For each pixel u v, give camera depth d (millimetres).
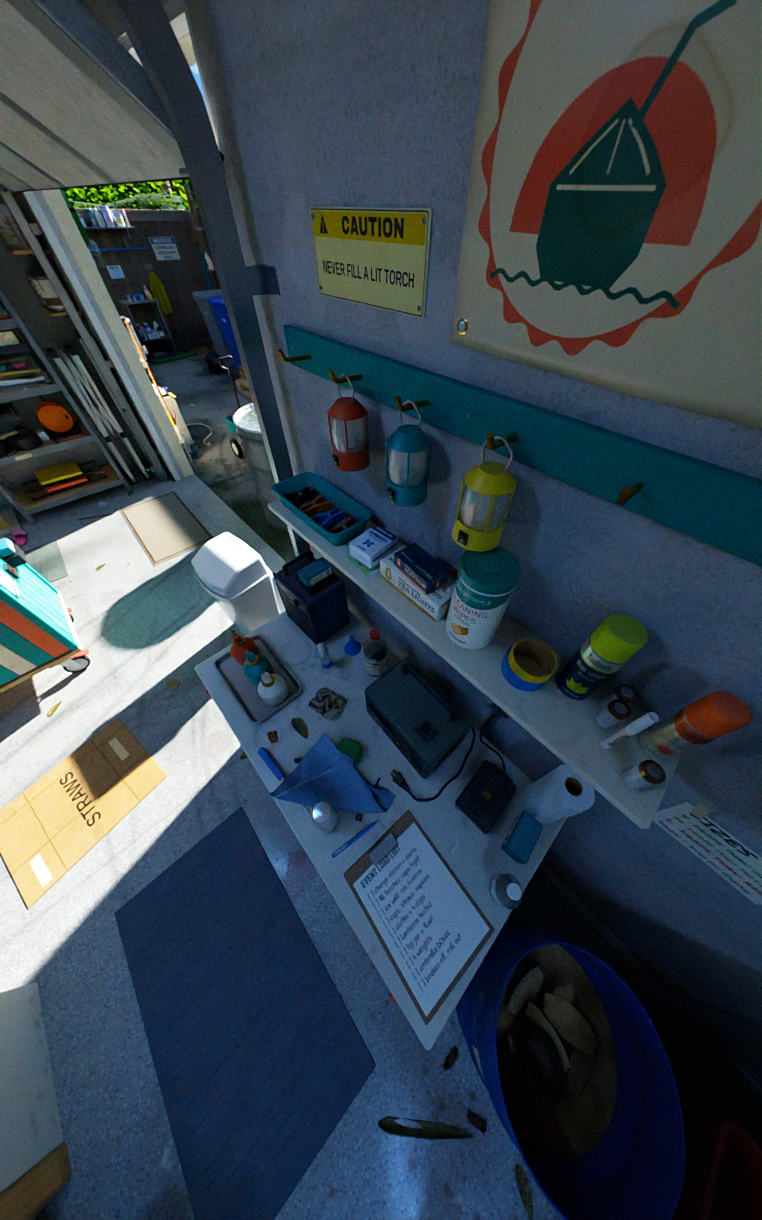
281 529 2965
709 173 287
